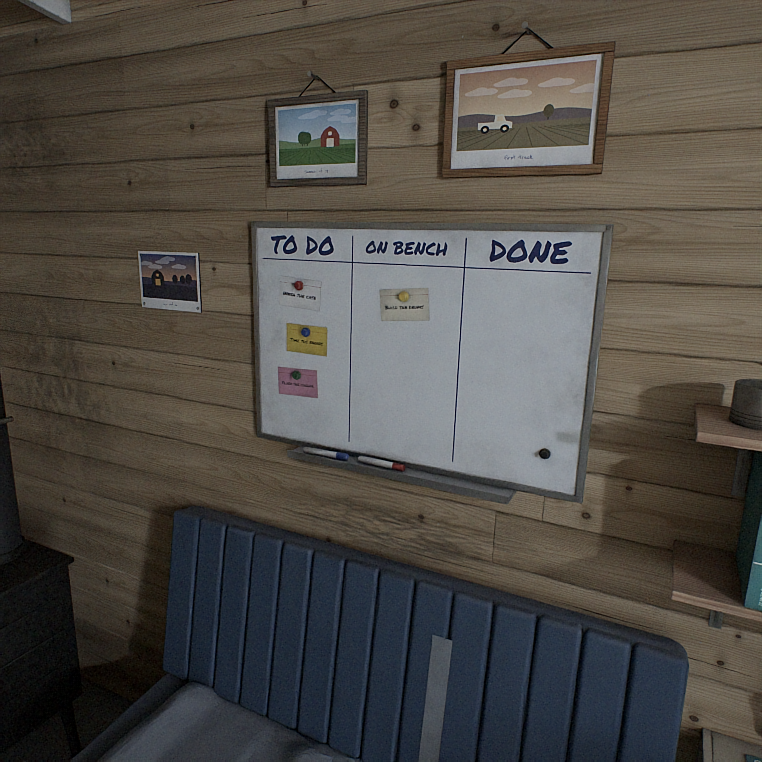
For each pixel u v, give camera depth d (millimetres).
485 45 1224
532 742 1312
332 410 1566
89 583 2243
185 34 1552
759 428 1003
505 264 1284
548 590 1404
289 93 1452
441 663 1401
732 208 1090
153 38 1601
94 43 1698
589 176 1186
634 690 1216
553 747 1292
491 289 1309
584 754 1263
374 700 1484
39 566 1827
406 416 1469
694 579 1097
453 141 1284
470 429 1399
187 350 1775
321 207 1473
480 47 1230
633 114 1130
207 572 1715
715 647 1258
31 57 1824
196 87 1570
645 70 1107
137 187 1734
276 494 1730
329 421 1577
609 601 1342
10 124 1928
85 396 2032
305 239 1498
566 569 1373
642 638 1245
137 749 1519
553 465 1325
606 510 1304
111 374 1950
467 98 1252
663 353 1193
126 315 1862
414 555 1555
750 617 1010
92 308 1927
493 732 1351
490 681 1350
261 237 1558
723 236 1103
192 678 1752
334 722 1538
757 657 1224
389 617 1459
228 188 1589
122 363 1915
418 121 1319
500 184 1267
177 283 1732
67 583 1900
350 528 1632
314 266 1502
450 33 1251
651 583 1292
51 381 2101
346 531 1641
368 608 1485
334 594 1527
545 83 1179
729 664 1252
